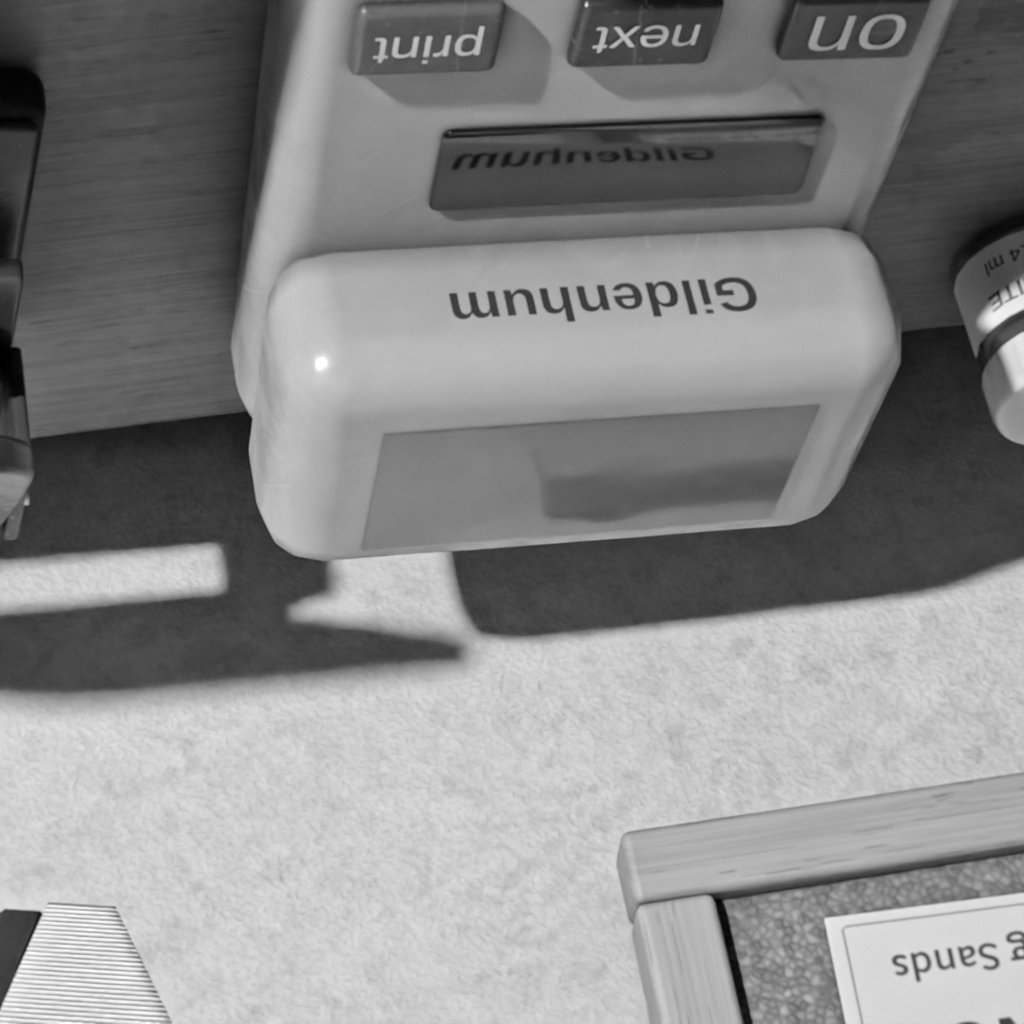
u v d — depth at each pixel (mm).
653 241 483
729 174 473
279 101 444
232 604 575
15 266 476
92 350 539
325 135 446
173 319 535
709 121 458
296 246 472
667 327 472
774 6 436
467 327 465
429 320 465
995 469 600
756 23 439
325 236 470
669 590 581
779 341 476
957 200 545
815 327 477
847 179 481
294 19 425
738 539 588
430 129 449
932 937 527
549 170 463
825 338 477
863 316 480
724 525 520
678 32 433
